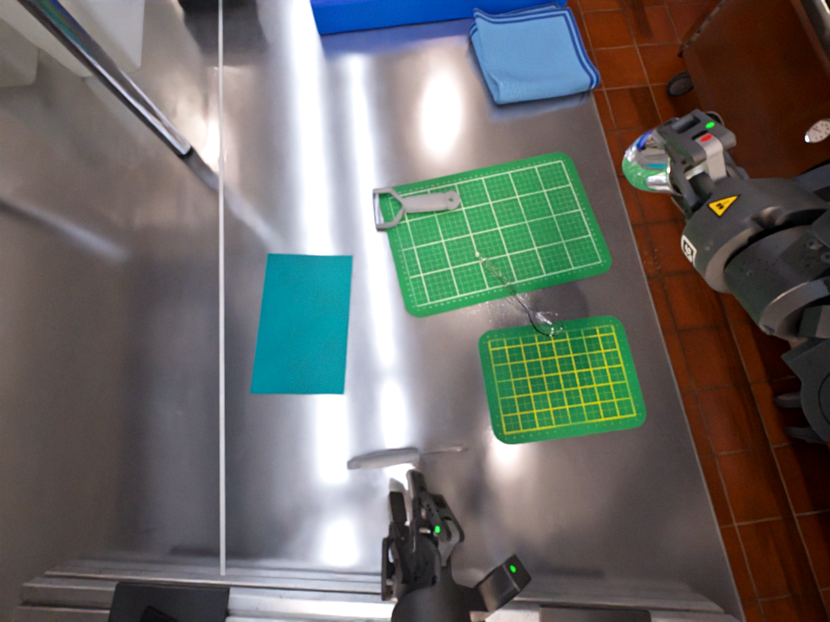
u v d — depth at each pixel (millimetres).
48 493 440
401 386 479
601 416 474
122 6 550
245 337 490
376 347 491
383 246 526
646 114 1587
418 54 609
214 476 449
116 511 437
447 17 621
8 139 554
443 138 571
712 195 240
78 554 426
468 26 625
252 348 487
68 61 549
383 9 589
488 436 467
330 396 474
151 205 533
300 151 560
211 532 434
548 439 465
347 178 550
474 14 582
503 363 487
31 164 545
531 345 494
